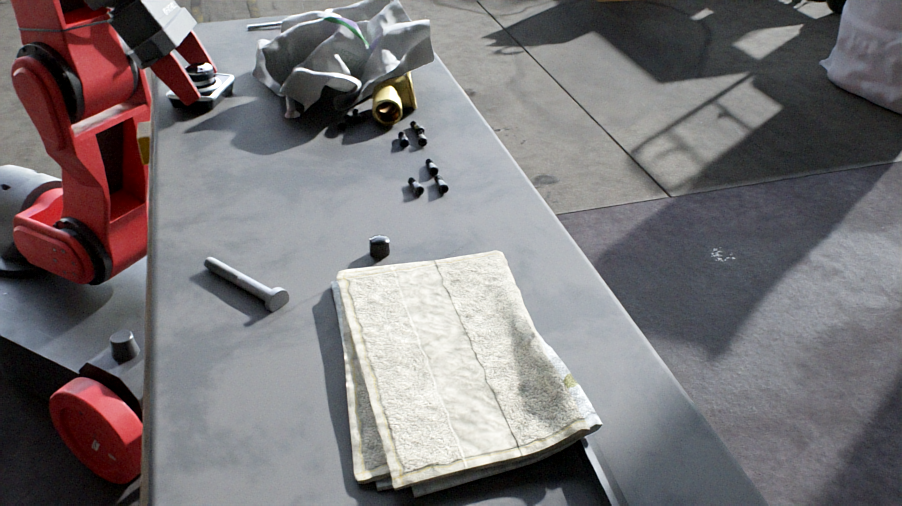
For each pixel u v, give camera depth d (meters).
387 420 0.574
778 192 2.358
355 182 0.879
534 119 2.759
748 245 2.138
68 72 1.359
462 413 0.579
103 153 1.520
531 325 0.641
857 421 1.630
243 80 1.106
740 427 1.619
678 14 3.614
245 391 0.621
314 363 0.646
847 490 1.492
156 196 0.859
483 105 2.852
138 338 1.515
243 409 0.606
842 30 2.848
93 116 1.508
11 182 1.698
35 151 2.590
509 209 0.833
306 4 3.755
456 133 0.973
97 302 1.675
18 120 2.775
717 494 0.540
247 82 1.100
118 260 1.615
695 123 2.727
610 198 2.336
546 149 2.582
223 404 0.610
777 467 1.536
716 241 2.154
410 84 0.999
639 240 2.160
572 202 2.319
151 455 0.573
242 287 0.718
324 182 0.880
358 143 0.953
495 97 2.906
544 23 3.529
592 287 0.725
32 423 1.638
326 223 0.813
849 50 2.827
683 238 2.167
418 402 0.588
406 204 0.842
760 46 3.294
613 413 0.600
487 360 0.624
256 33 1.254
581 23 3.526
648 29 3.461
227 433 0.586
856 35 2.772
